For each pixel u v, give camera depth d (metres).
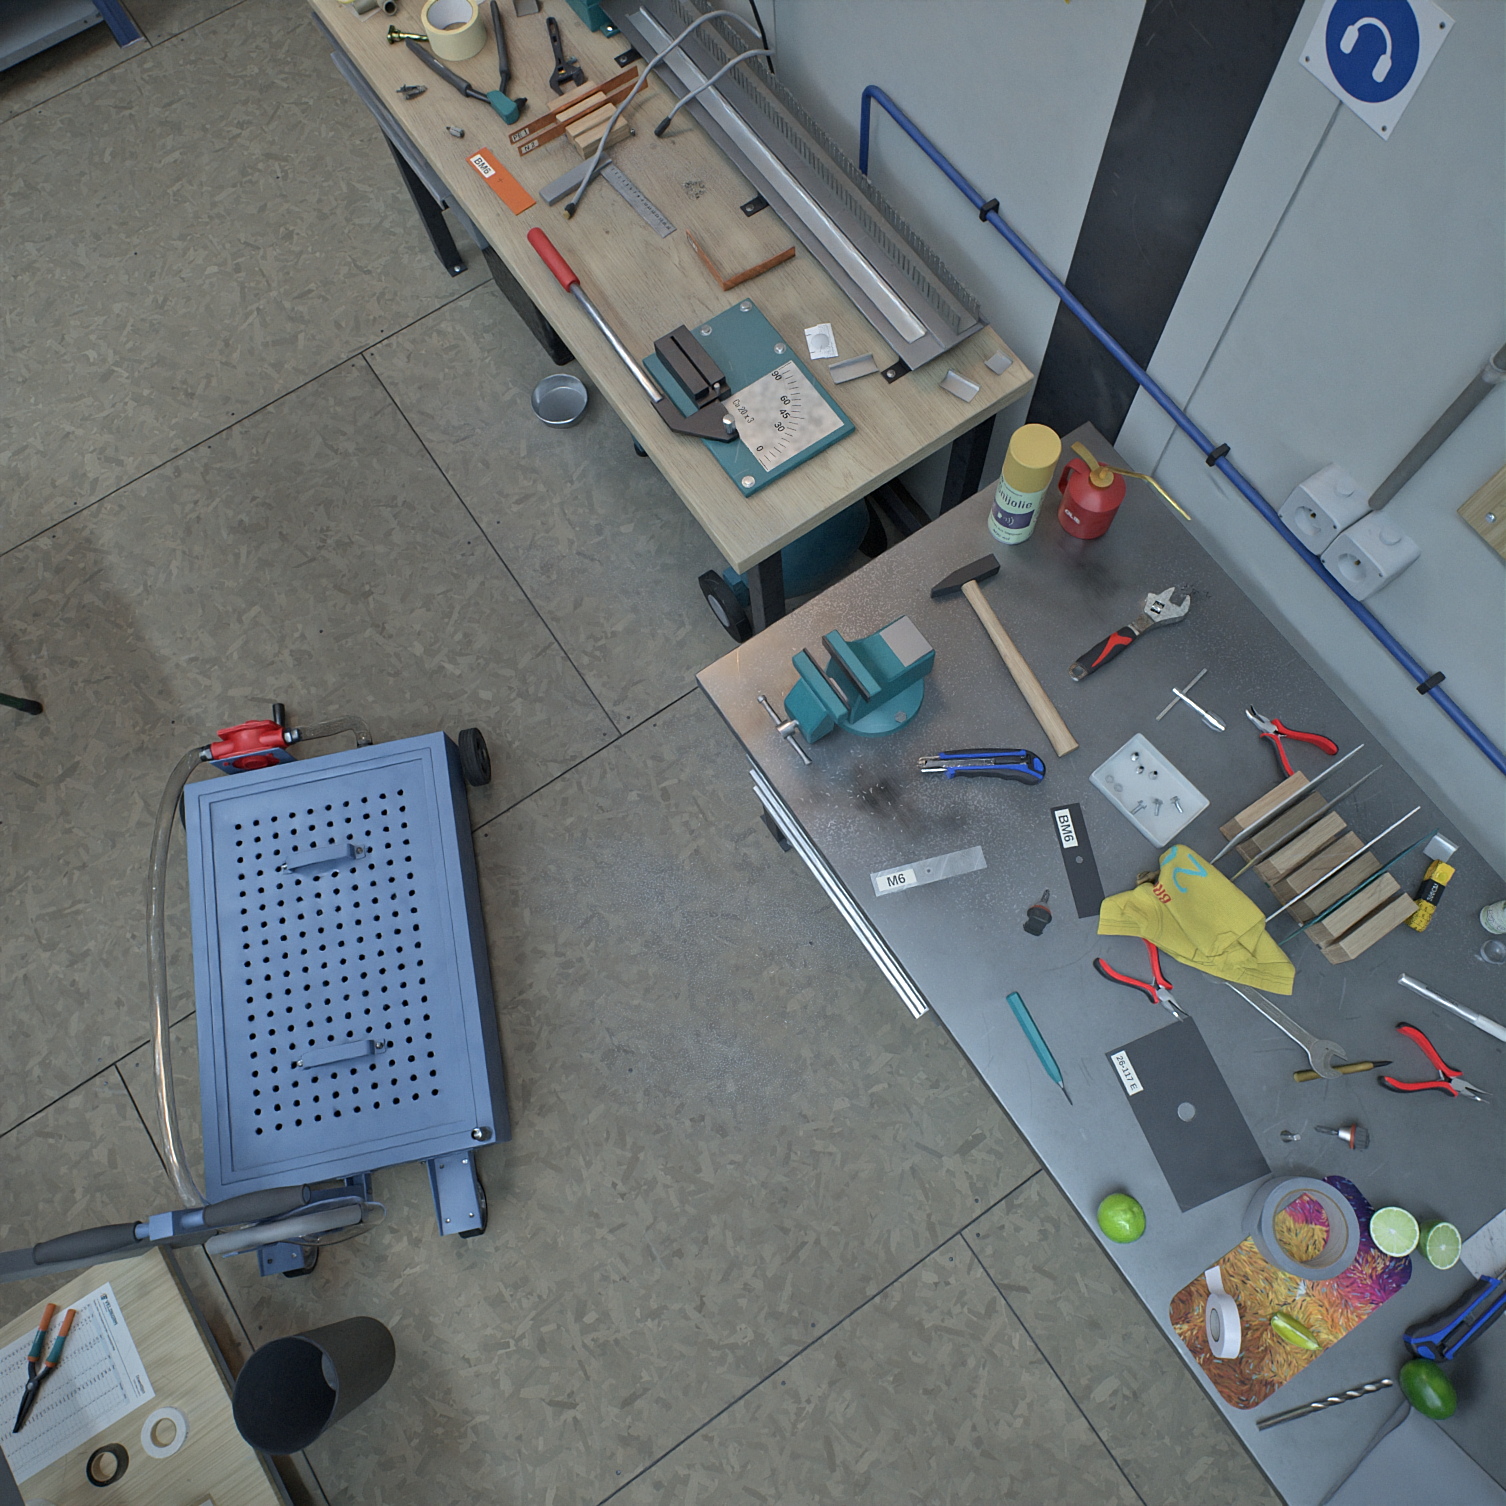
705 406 1.709
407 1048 2.127
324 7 2.007
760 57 2.008
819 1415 2.085
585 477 2.683
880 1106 2.243
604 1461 2.073
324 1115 2.095
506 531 2.646
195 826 2.262
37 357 2.828
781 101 1.843
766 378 1.737
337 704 2.529
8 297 2.885
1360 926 1.392
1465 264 1.066
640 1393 2.104
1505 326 1.067
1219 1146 1.375
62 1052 2.319
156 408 2.774
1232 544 1.632
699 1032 2.295
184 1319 1.961
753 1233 2.180
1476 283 1.068
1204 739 1.530
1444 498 1.249
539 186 1.876
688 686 2.518
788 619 1.599
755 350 1.753
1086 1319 2.120
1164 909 1.446
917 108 1.685
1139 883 1.436
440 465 2.704
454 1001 2.146
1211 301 1.385
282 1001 2.160
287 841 2.253
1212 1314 1.302
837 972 2.323
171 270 2.896
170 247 2.917
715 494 1.696
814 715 1.441
